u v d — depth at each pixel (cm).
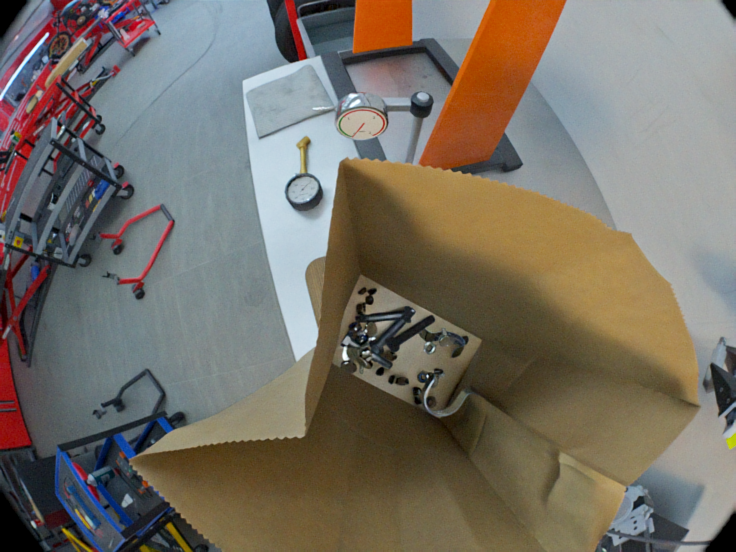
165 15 209.3
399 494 14.5
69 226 111.4
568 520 7.0
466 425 26.5
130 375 115.5
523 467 13.7
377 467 17.4
